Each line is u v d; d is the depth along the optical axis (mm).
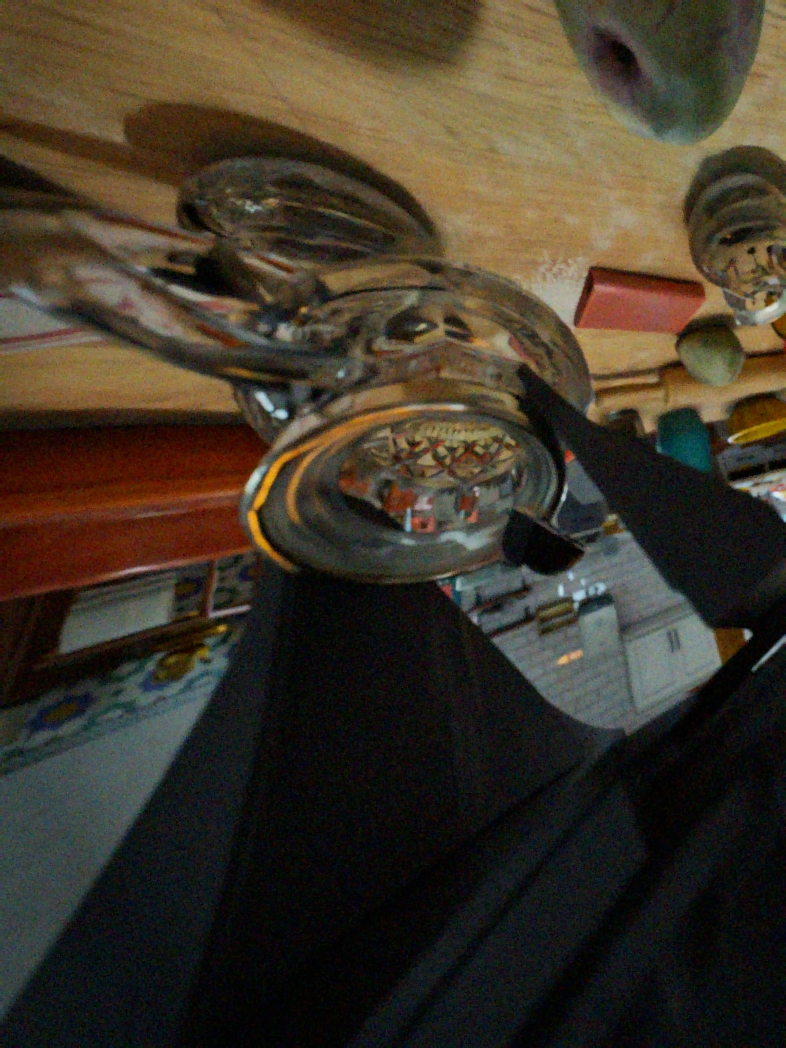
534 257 268
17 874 2508
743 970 55
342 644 71
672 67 121
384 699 72
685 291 336
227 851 53
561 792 94
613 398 479
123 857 56
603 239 269
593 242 269
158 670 2675
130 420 343
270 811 55
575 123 194
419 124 180
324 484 72
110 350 271
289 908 53
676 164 229
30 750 2595
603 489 70
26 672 2434
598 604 3478
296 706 62
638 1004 51
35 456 319
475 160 199
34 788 2572
